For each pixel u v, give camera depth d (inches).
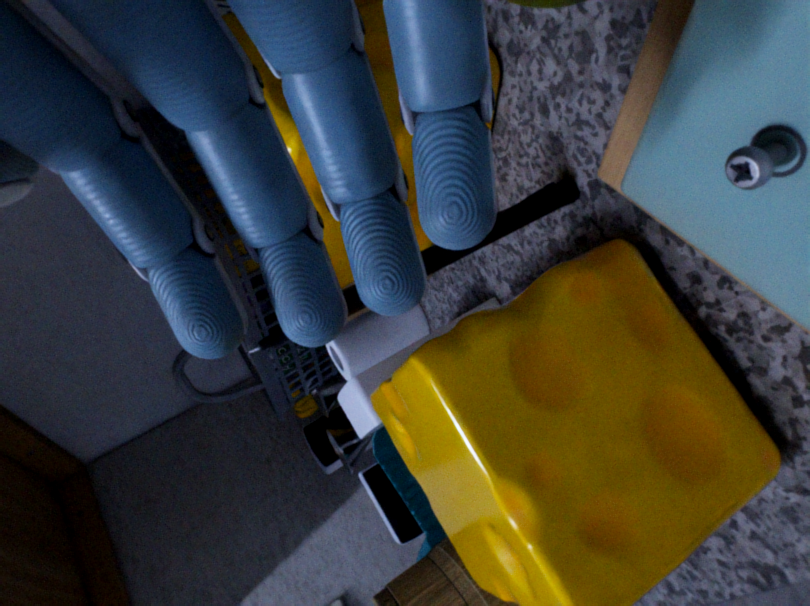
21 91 2.92
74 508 29.89
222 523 30.18
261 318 16.41
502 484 6.52
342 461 28.18
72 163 3.48
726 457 7.17
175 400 32.82
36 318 23.07
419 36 2.85
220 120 3.64
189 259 4.07
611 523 6.65
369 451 32.51
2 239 19.83
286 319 4.23
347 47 3.32
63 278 22.43
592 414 6.98
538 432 6.77
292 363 21.17
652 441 7.07
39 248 20.90
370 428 11.44
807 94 4.17
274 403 19.78
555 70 7.98
